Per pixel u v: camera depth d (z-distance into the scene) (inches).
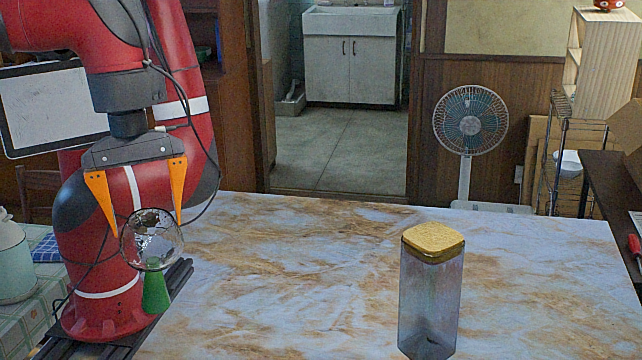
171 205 46.41
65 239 45.84
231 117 134.99
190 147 46.33
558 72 129.69
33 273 70.44
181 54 45.64
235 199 75.85
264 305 56.38
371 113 213.18
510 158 139.74
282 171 170.89
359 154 180.64
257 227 69.44
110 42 30.87
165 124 46.35
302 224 69.85
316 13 203.82
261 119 149.46
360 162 175.37
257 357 50.13
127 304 50.68
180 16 45.82
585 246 64.37
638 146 85.85
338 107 218.90
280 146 187.55
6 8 29.85
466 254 63.46
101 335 49.58
